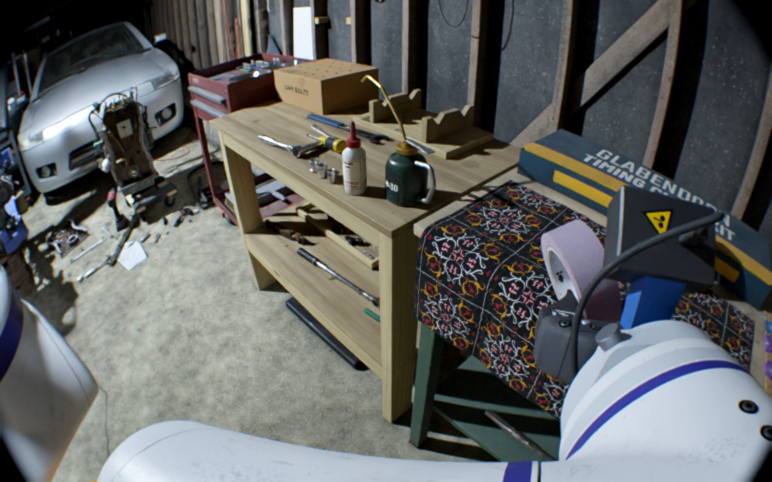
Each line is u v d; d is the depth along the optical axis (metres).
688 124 0.998
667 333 0.130
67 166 2.182
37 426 0.216
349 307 1.160
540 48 1.323
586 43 1.164
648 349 0.123
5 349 0.186
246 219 1.427
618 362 0.130
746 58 0.687
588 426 0.114
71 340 1.325
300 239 1.383
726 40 0.720
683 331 0.128
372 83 1.216
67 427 0.262
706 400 0.076
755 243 0.488
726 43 0.726
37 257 1.800
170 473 0.088
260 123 1.118
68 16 4.491
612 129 1.260
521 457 0.828
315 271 1.285
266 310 1.548
